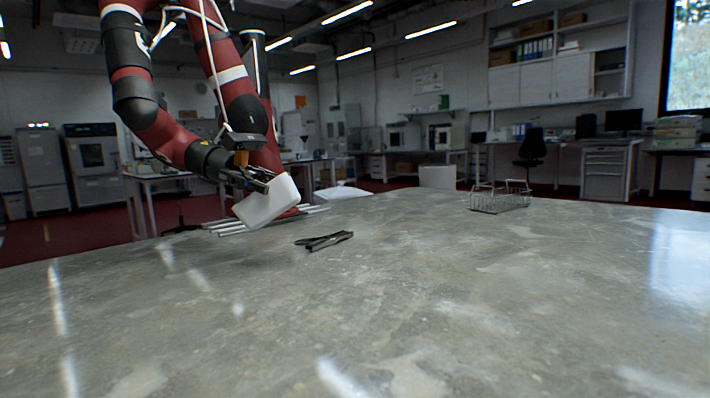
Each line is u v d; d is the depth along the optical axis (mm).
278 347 521
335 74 10383
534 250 852
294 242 991
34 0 5882
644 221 1030
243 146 792
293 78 10962
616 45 5416
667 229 945
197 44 964
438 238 994
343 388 428
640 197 5630
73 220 6670
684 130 4823
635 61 5539
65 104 7632
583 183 5710
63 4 5154
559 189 6650
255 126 1040
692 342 470
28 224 6556
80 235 5434
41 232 5813
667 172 5411
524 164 6051
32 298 752
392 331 544
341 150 10288
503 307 594
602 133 5953
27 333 605
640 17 5411
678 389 391
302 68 9913
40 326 627
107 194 7614
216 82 923
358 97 10222
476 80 7521
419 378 437
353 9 5376
